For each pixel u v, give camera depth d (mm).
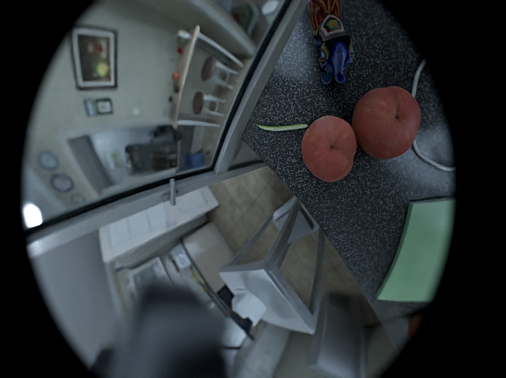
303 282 1108
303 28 79
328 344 331
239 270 388
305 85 127
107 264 943
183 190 426
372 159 85
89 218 129
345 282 674
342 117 104
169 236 1745
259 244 1554
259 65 240
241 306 322
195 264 1584
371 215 95
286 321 256
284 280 278
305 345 793
